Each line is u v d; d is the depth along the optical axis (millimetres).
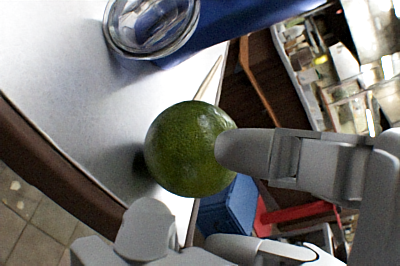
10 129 109
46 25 145
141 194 174
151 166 164
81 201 142
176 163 151
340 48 3515
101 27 195
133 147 185
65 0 166
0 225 697
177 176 153
